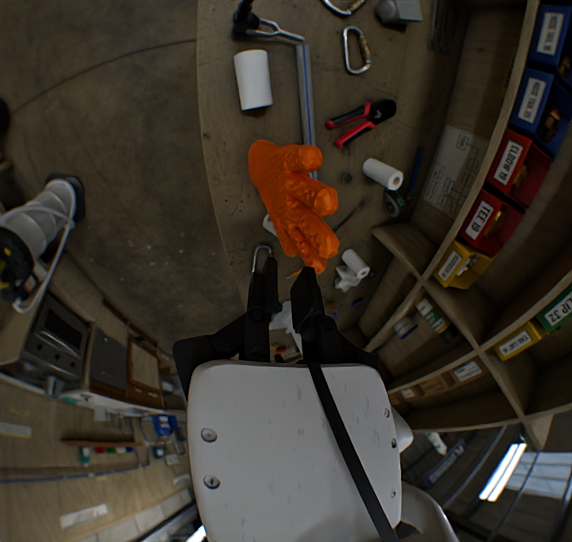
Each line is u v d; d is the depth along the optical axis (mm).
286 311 739
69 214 455
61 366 368
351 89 267
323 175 408
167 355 1997
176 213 1028
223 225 384
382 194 534
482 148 331
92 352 670
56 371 336
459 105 321
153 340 1704
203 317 1872
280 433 51
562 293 144
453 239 370
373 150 405
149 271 1175
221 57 145
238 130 258
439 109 356
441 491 1764
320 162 150
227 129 247
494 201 247
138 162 665
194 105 629
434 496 1730
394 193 513
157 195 871
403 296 854
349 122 328
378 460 53
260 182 280
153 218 949
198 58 130
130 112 447
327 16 130
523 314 224
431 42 180
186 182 930
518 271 341
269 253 487
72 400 413
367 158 418
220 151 271
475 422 334
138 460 711
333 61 210
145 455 852
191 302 1637
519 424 1869
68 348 468
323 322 111
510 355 253
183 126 684
